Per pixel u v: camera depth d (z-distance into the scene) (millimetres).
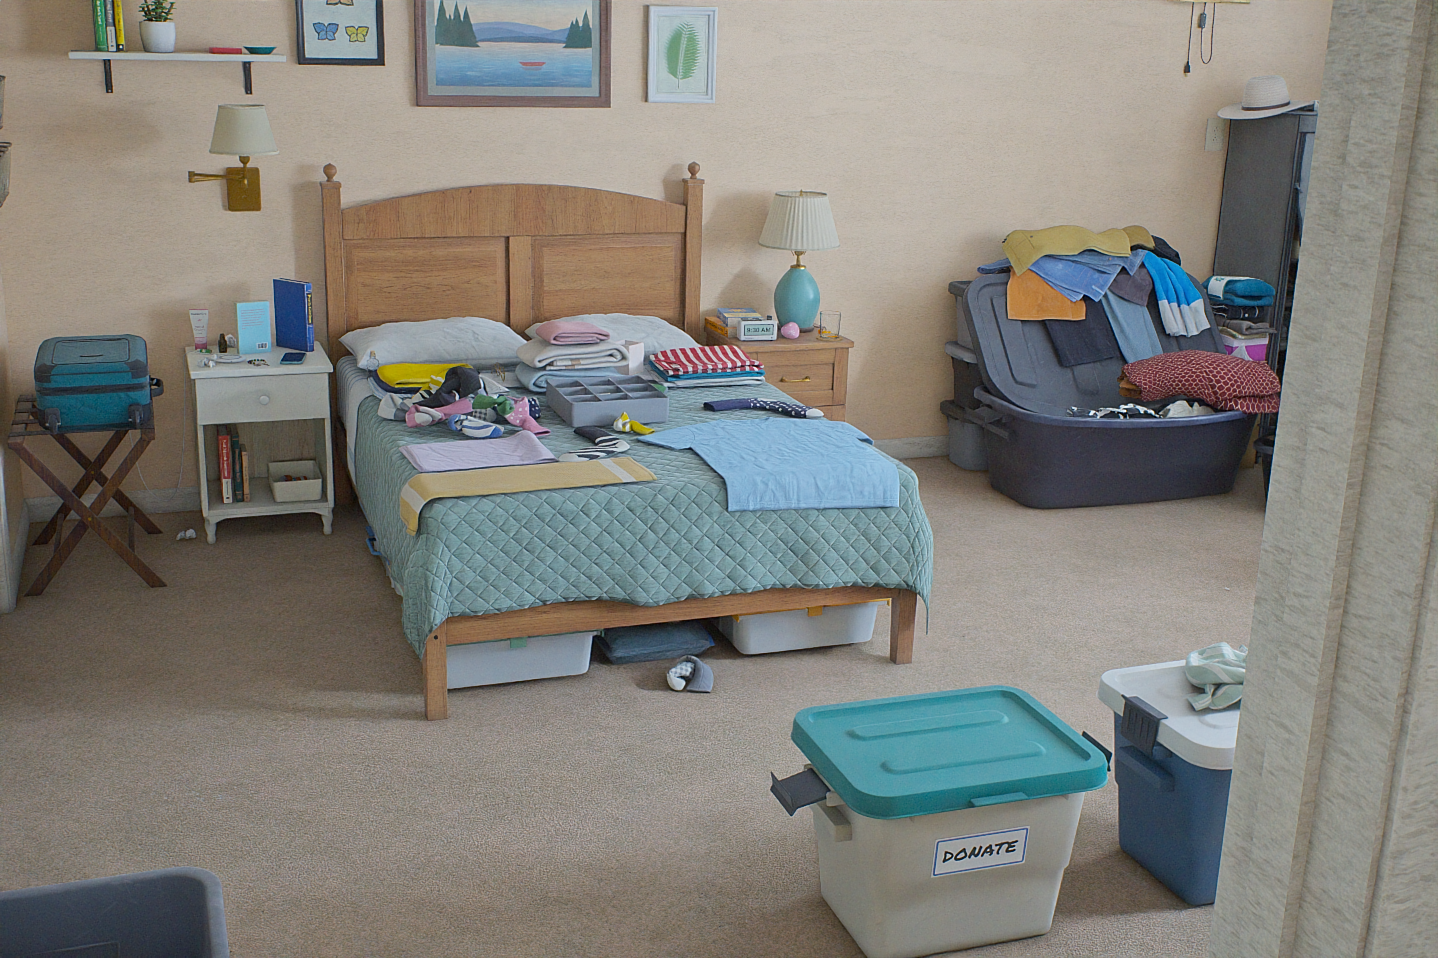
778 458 4374
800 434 4629
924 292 6436
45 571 4825
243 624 4662
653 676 4379
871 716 3249
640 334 5555
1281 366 6983
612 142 5836
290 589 4948
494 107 5658
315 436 5696
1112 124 6513
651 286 5965
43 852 3397
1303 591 890
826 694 4294
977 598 5035
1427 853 868
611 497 4071
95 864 3356
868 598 4419
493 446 4409
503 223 5708
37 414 5186
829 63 6033
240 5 5287
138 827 3510
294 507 5392
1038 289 6197
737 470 4247
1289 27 6668
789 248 5846
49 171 5232
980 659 4557
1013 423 5933
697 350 5423
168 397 5557
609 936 3148
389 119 5549
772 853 3475
